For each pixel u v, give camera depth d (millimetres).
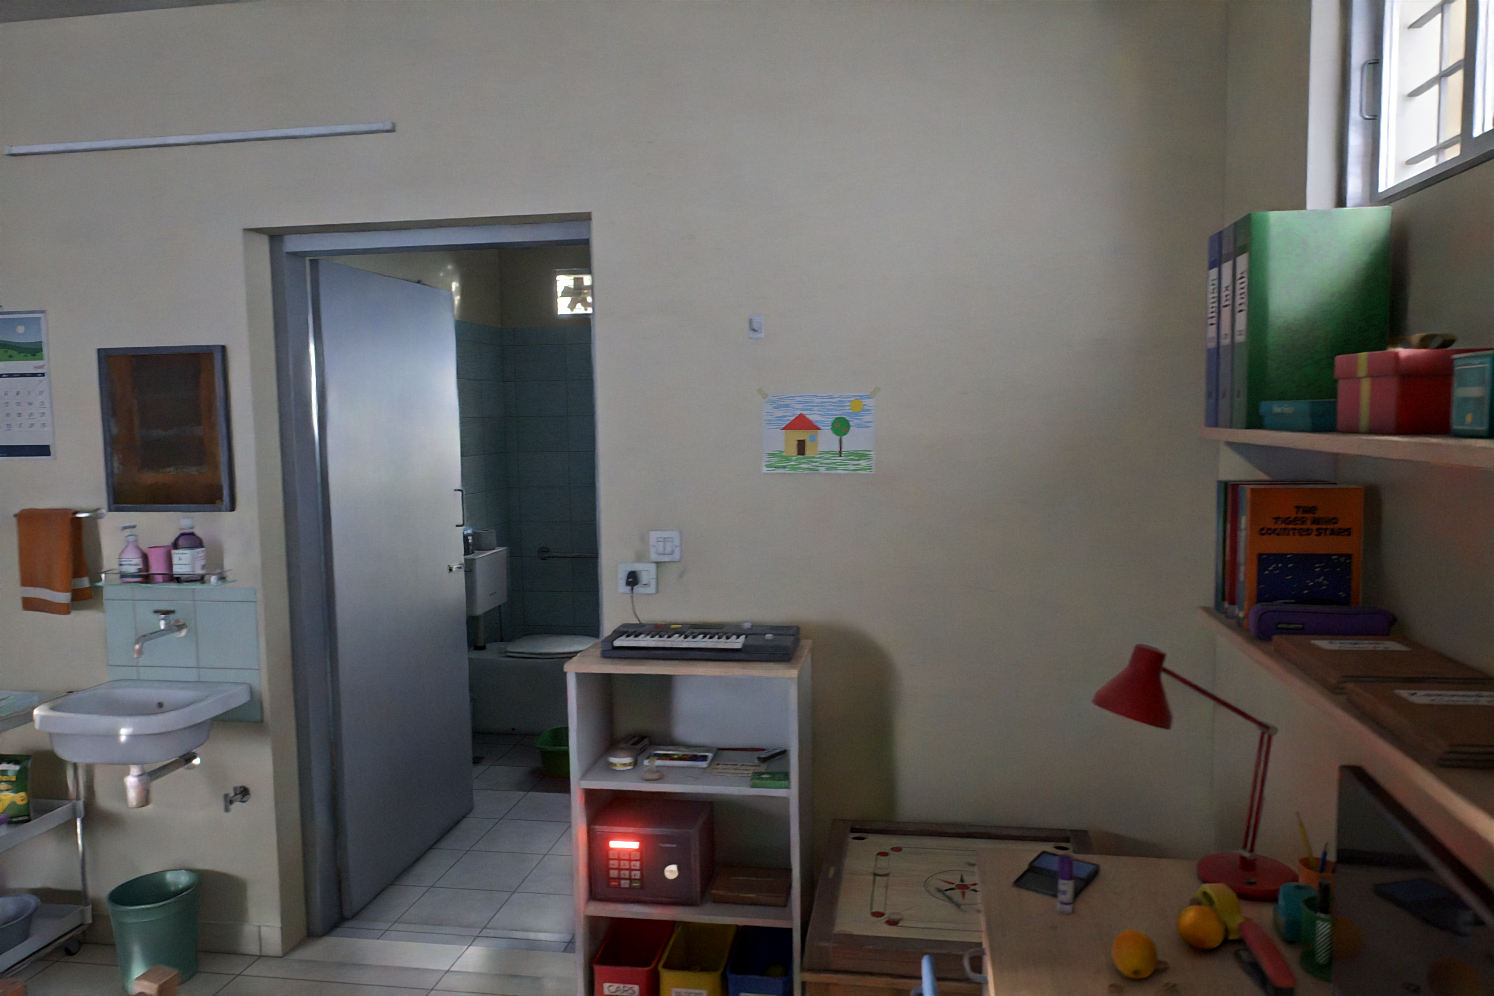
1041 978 1568
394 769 3607
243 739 3078
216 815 3114
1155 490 2612
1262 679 2258
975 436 2670
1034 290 2617
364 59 2840
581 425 5832
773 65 2670
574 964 3048
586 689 2648
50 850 3216
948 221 2635
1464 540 1415
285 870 3131
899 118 2632
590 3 2730
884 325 2682
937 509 2701
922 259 2653
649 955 2881
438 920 3328
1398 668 1337
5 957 2903
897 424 2699
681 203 2738
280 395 3095
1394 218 1621
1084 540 2650
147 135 2960
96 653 3131
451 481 4051
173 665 3088
